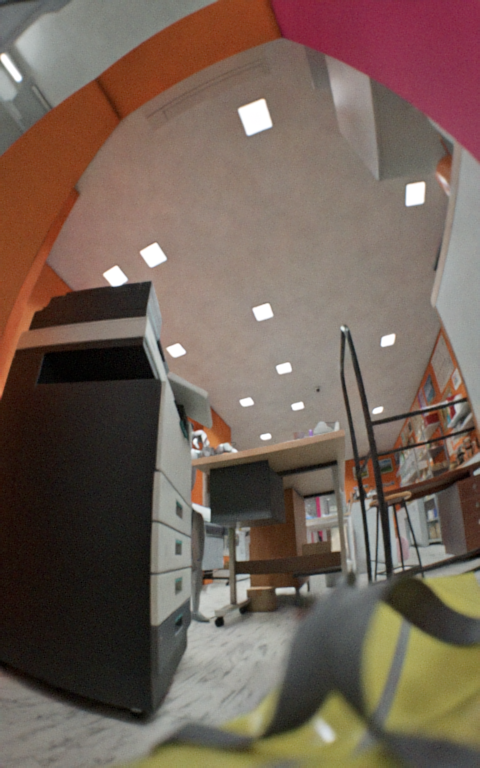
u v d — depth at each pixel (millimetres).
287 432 7035
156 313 1116
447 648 172
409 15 168
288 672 116
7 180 596
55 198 808
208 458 1784
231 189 2332
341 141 1902
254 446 7764
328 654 121
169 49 979
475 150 204
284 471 1991
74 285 3088
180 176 2203
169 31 895
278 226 2653
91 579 611
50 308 1006
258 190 2341
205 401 1206
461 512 1827
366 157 727
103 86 1082
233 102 1701
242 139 1955
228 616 1855
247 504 1691
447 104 214
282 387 5236
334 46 472
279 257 2966
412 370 4857
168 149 1991
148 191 2289
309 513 3992
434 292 611
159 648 557
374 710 154
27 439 768
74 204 2264
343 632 121
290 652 130
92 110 1016
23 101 776
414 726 111
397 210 2367
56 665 496
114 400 826
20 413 806
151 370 1034
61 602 576
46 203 766
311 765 64
